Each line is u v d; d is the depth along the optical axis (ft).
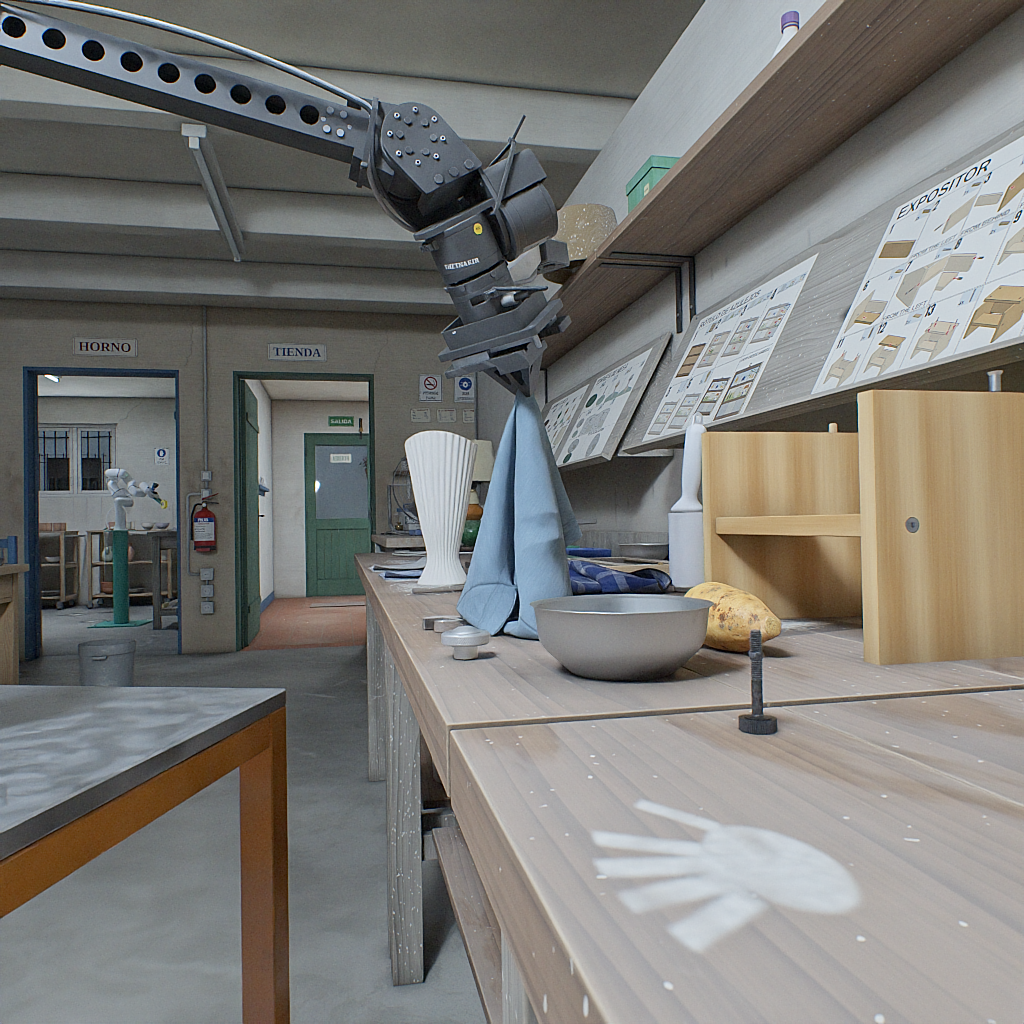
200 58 9.008
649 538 6.517
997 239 2.734
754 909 0.666
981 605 1.810
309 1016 4.833
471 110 9.651
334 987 5.132
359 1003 4.956
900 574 1.768
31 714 2.194
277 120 2.122
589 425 7.036
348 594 33.884
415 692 1.842
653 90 6.497
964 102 3.296
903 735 1.188
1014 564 1.831
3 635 11.891
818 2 4.276
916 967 0.577
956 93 3.338
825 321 3.671
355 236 12.899
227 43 2.023
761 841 0.807
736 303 4.955
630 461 7.121
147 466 32.309
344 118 2.171
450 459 4.272
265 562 29.987
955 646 1.794
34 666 17.536
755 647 1.227
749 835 0.822
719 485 2.549
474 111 9.658
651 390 6.157
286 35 8.682
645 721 1.298
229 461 19.232
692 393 4.896
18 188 11.873
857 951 0.599
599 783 0.994
